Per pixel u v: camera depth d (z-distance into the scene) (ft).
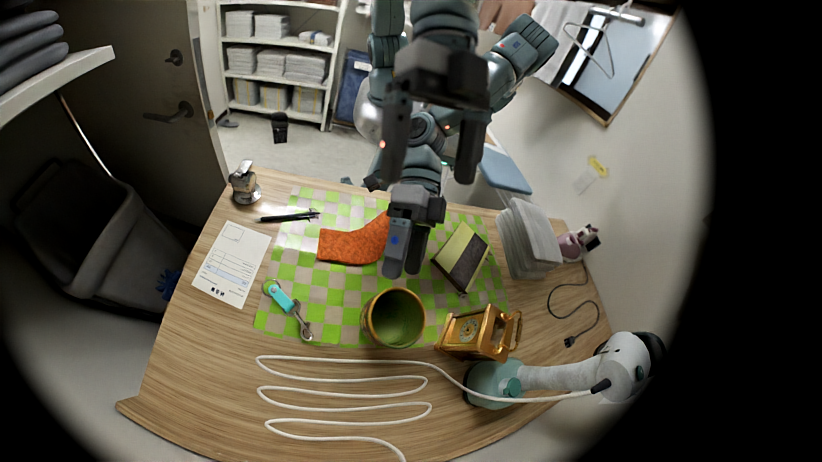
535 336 0.777
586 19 0.975
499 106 1.552
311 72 5.784
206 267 0.944
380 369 0.717
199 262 0.953
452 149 1.741
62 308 0.513
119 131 1.632
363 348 0.798
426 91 0.480
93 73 1.072
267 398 0.533
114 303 1.170
